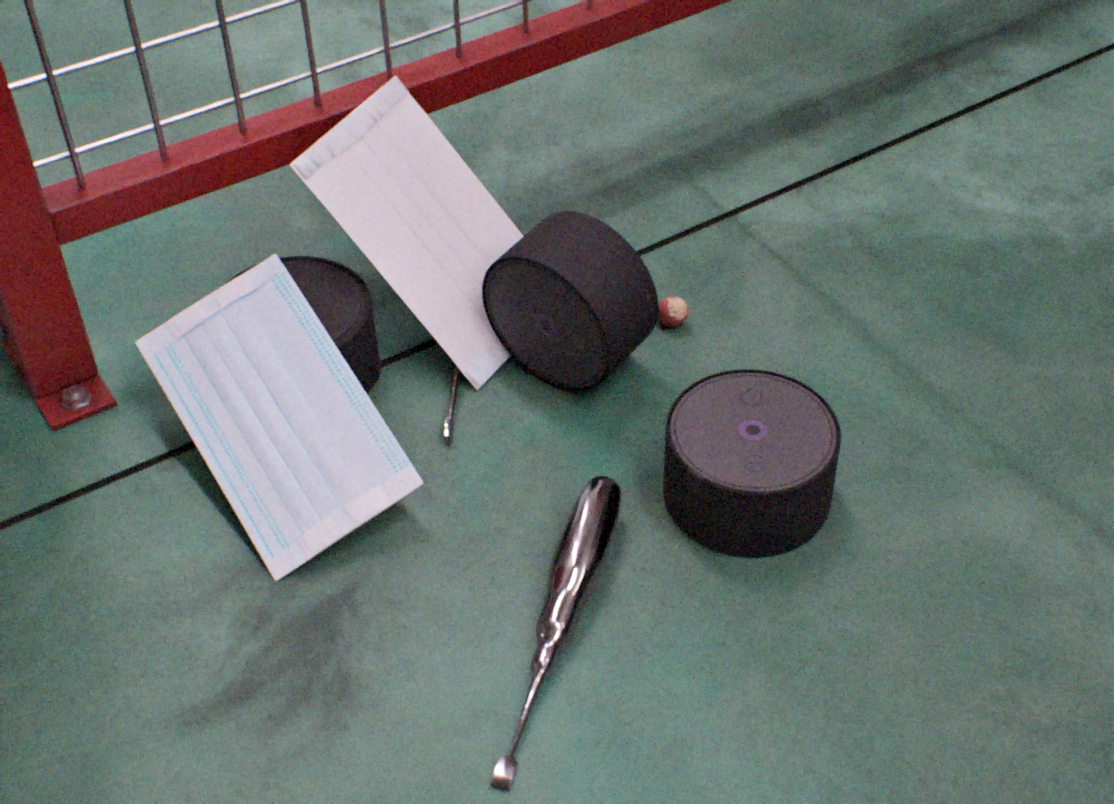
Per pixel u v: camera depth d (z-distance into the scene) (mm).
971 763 787
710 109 1188
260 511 887
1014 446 938
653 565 876
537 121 1179
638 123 1176
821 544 886
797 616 851
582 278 911
